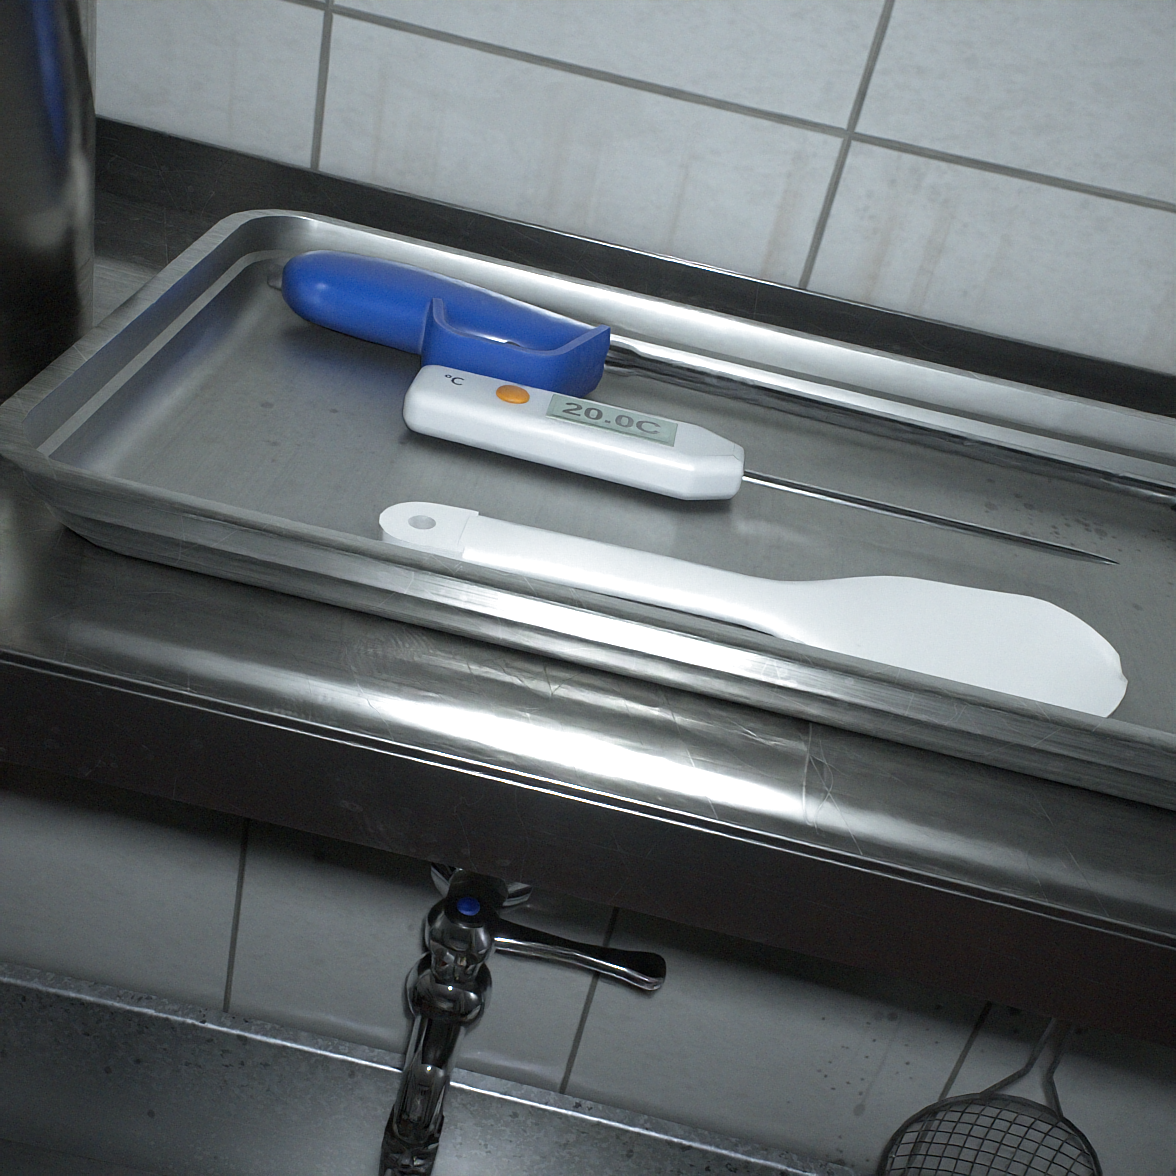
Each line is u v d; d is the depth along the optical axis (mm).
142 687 339
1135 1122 792
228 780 351
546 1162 851
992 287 568
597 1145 837
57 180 414
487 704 357
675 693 377
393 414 476
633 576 398
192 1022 829
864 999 773
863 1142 830
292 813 354
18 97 390
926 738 368
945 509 499
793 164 553
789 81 538
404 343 501
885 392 534
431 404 454
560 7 535
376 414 473
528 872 354
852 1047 792
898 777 366
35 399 378
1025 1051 776
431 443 464
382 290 497
